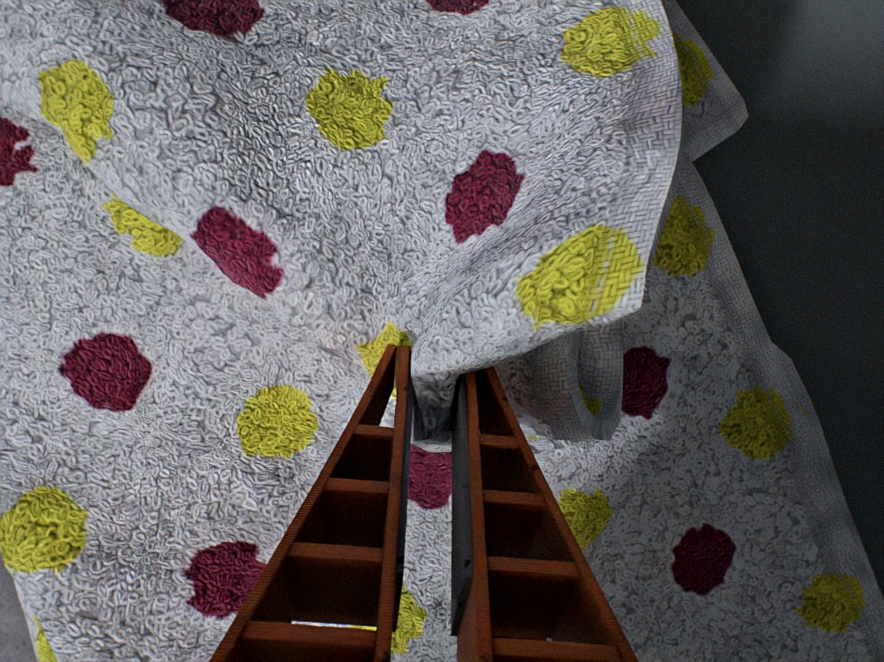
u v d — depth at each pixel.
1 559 0.961
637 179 0.095
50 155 0.127
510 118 0.113
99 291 0.129
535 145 0.109
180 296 0.130
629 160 0.097
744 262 0.164
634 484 0.146
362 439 0.101
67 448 0.128
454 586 0.093
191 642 0.126
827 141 0.166
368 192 0.114
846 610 0.155
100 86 0.108
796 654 0.154
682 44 0.160
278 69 0.117
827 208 0.166
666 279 0.140
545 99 0.112
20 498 0.124
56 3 0.111
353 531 0.098
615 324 0.127
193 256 0.128
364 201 0.114
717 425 0.149
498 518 0.095
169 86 0.109
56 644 0.119
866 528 0.164
